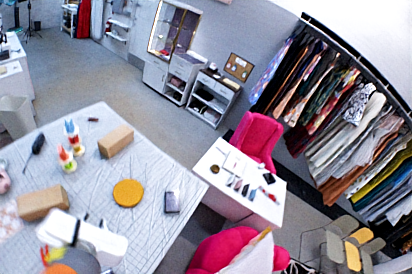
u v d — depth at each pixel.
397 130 1.471
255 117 1.779
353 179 1.979
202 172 1.168
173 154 2.064
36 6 1.977
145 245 0.521
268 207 1.198
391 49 1.358
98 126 0.797
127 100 2.374
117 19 2.815
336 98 1.727
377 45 1.441
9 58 0.784
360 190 2.144
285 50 1.642
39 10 2.155
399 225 2.023
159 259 0.507
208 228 1.549
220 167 1.290
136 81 2.887
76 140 0.571
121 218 0.549
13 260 0.182
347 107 1.790
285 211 2.207
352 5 1.335
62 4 2.722
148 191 0.698
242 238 1.004
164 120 2.459
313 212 2.460
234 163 1.370
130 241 0.504
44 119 1.347
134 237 0.523
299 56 1.749
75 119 0.736
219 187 1.138
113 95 2.293
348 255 1.468
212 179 1.163
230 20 2.119
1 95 0.723
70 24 2.959
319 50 1.498
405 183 1.696
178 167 0.885
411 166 1.561
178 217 0.677
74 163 0.576
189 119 2.782
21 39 1.872
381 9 1.159
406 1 0.885
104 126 0.820
